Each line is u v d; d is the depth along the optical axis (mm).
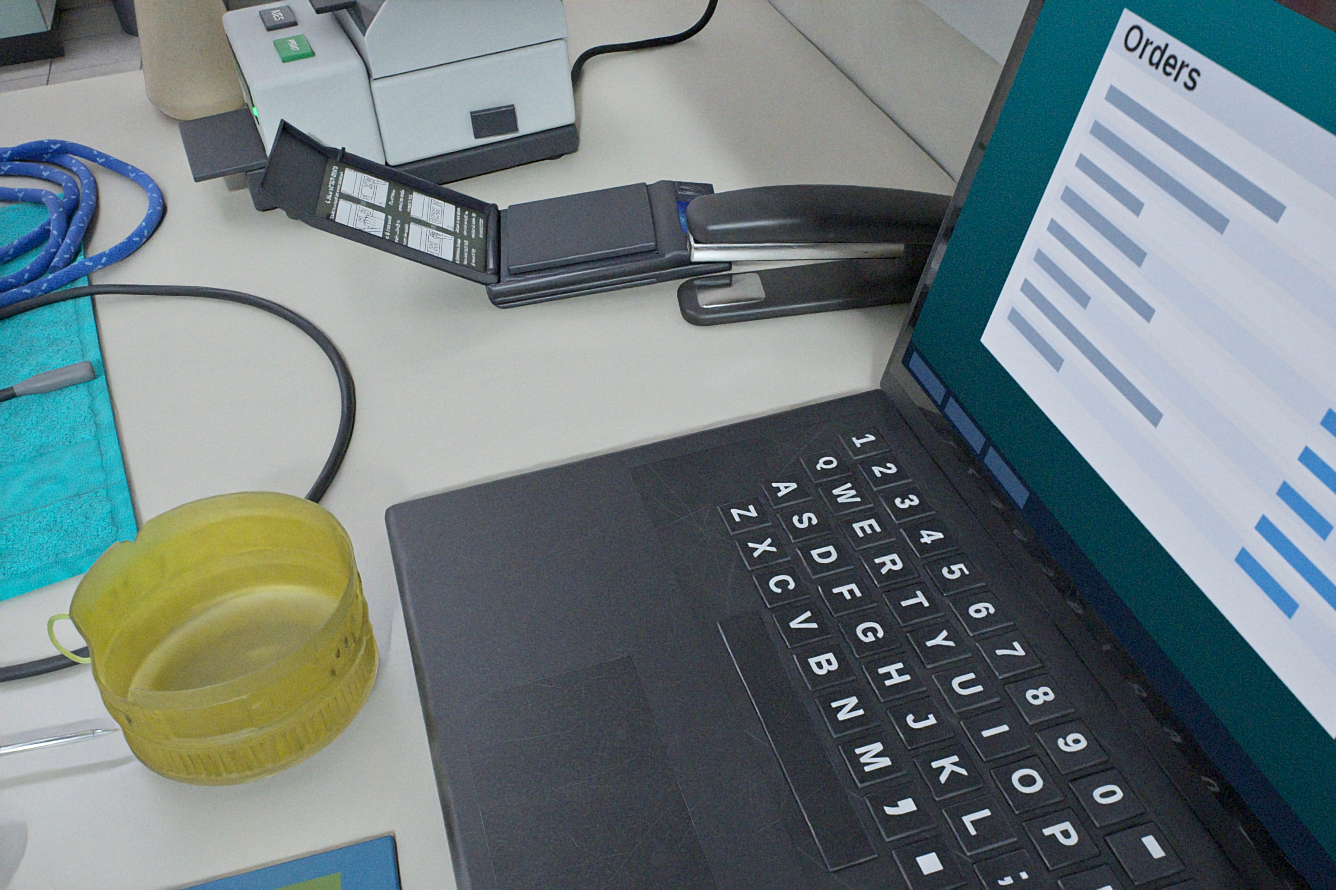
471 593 487
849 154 778
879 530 498
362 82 715
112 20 3128
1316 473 356
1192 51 402
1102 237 438
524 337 647
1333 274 352
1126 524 424
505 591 487
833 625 464
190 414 613
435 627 475
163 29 832
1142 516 418
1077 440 448
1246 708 377
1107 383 434
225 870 419
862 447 538
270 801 439
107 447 590
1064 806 400
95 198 784
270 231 747
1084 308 446
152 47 841
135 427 608
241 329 668
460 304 674
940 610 465
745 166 774
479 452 578
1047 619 460
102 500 561
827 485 523
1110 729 422
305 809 435
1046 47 468
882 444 539
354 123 727
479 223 703
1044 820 395
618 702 442
